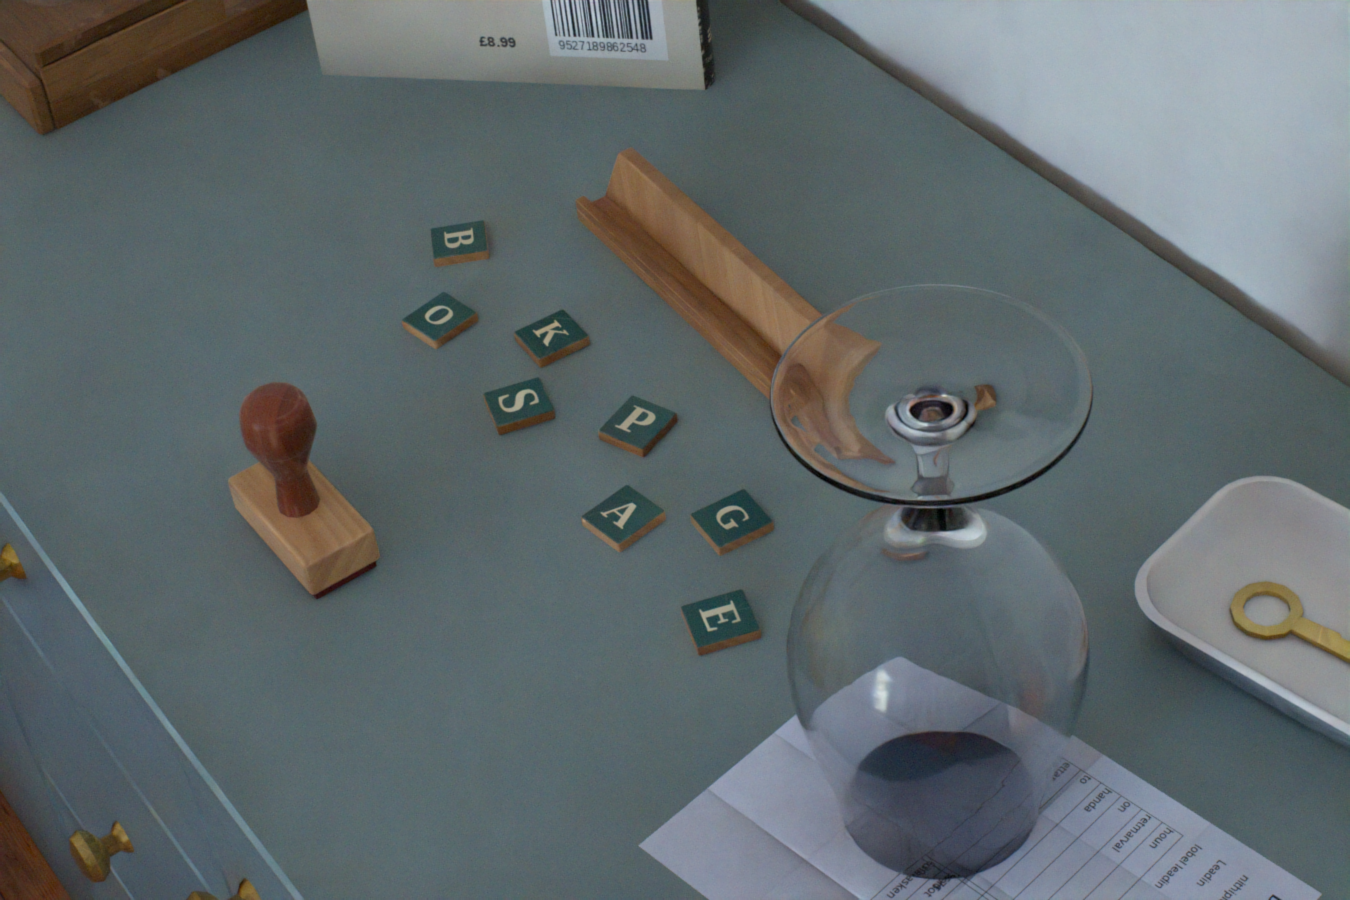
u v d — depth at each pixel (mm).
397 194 1063
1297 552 843
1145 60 951
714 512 891
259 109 1124
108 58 1127
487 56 1112
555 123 1091
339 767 822
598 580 877
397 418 954
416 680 849
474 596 877
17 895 1789
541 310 994
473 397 959
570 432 938
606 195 1037
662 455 923
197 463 945
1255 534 849
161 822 1080
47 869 1806
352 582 889
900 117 1069
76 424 970
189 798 969
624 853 783
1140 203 997
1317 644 810
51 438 965
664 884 772
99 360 999
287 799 814
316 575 874
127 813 1161
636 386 954
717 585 870
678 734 819
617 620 862
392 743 828
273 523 887
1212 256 970
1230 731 794
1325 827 759
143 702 862
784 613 856
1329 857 750
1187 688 810
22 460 957
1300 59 872
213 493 932
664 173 1055
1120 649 827
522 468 925
